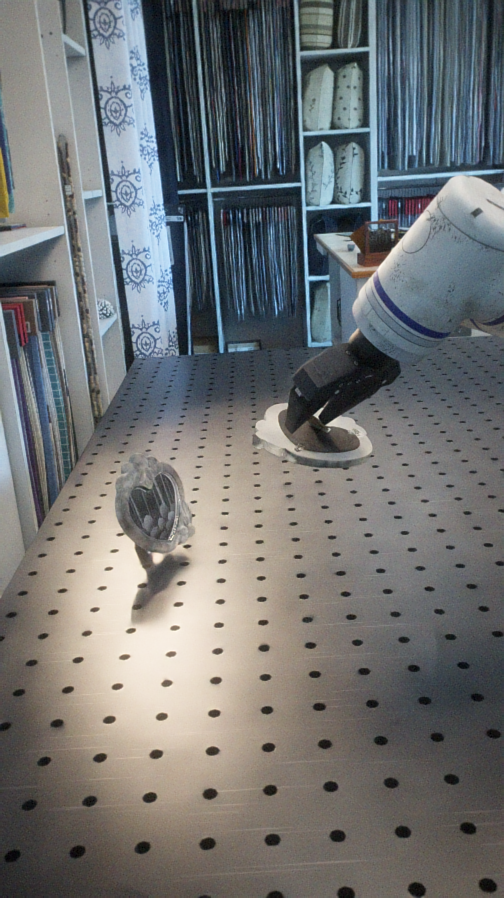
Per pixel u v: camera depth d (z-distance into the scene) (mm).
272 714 751
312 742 711
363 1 4507
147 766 695
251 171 4777
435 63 4577
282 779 671
